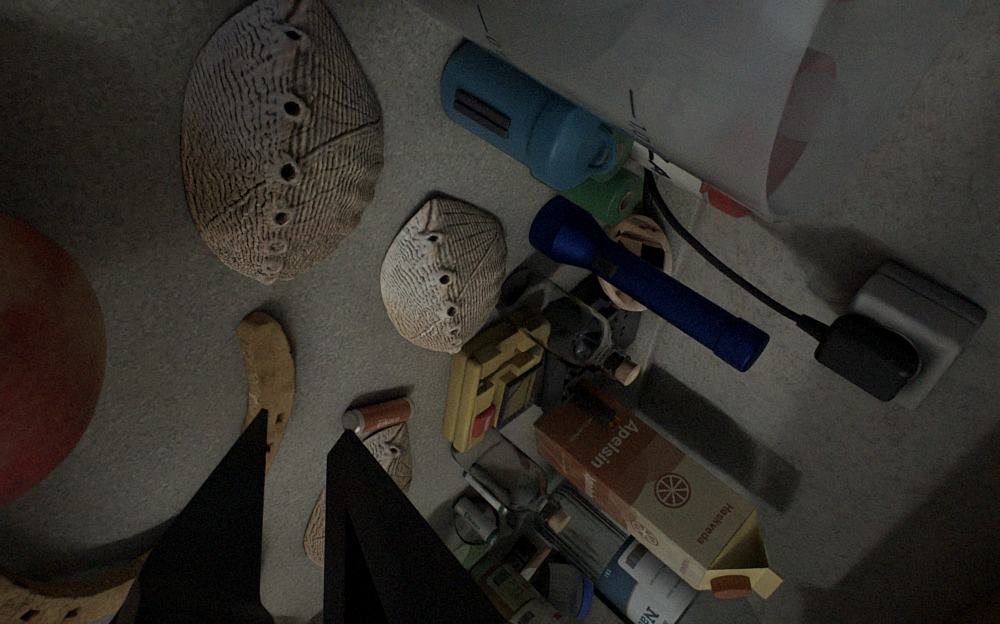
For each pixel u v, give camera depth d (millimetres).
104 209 233
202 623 97
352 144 267
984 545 520
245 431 151
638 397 716
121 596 321
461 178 364
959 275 434
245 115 232
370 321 375
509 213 417
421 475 532
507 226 424
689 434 704
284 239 259
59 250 184
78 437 182
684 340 639
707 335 391
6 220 176
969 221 414
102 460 292
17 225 177
